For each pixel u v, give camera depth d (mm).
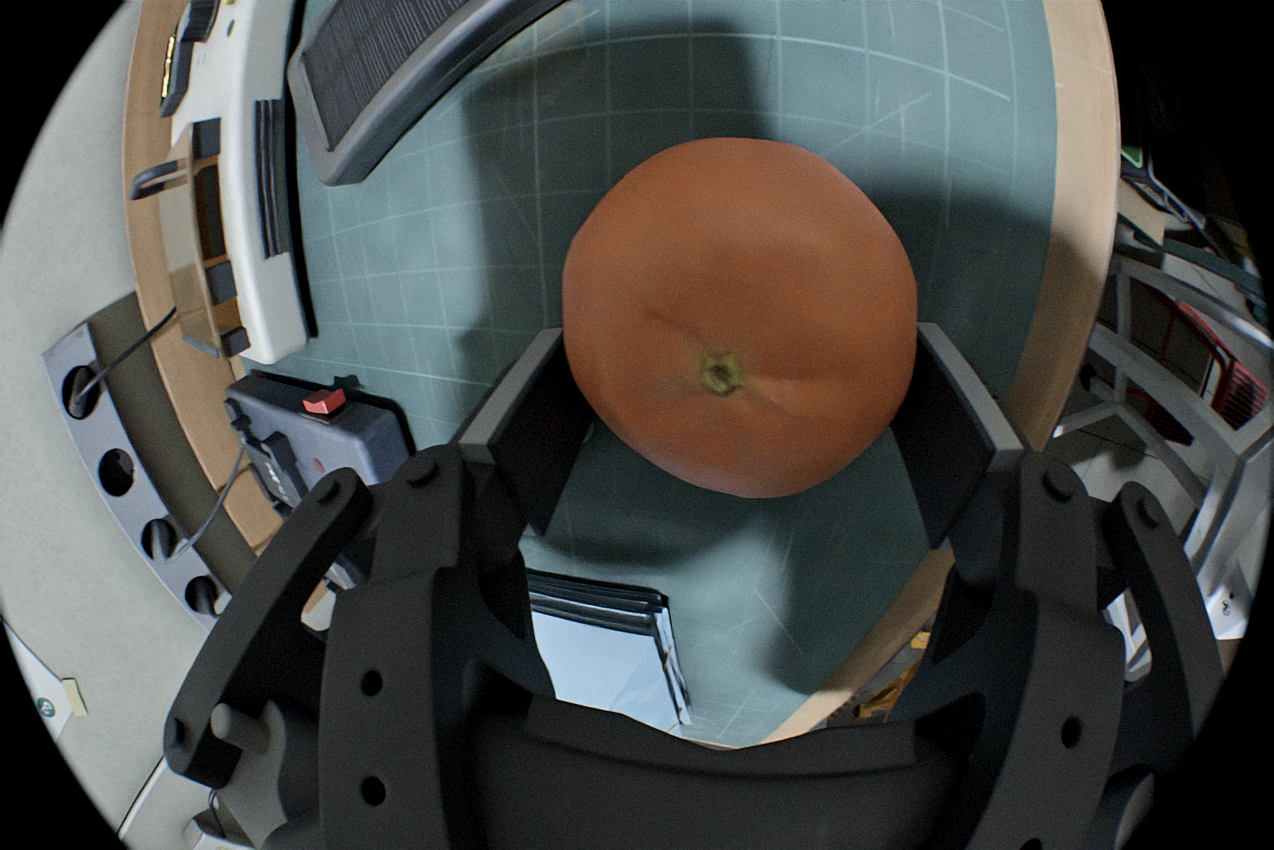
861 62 52
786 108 64
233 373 242
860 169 66
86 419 92
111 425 117
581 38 66
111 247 97
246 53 54
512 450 57
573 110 78
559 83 75
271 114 81
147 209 113
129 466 141
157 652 146
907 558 111
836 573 124
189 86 60
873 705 1431
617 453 127
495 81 77
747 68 62
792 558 127
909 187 63
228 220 91
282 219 111
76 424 82
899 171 62
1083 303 54
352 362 153
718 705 209
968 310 70
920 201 63
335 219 116
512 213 97
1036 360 68
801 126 65
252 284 108
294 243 130
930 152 56
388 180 102
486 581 57
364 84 70
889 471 99
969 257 64
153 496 159
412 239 111
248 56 56
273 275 116
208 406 219
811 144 67
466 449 55
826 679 162
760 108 66
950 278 69
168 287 157
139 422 159
